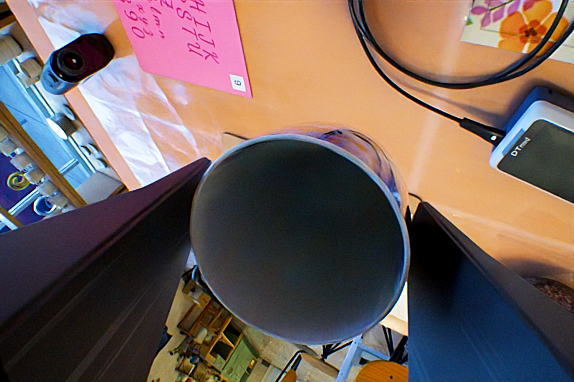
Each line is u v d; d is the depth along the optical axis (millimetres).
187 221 82
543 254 283
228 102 344
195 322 5503
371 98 256
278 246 124
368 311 84
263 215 125
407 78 230
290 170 142
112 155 628
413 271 92
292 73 276
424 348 79
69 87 352
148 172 597
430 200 304
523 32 173
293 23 241
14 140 1963
